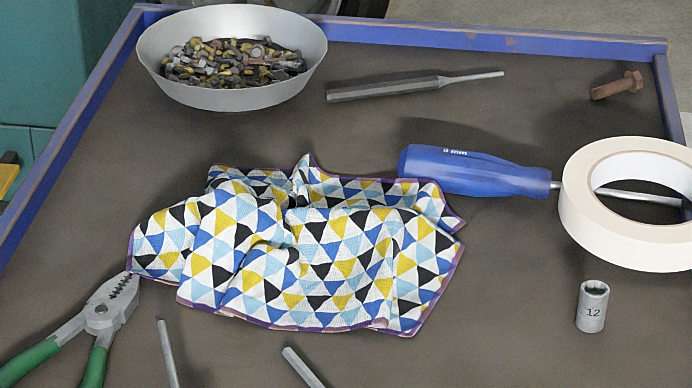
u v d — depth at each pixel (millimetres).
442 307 753
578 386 695
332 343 723
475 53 1040
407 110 957
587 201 787
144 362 707
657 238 760
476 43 1042
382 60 1027
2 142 2345
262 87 903
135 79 992
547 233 821
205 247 761
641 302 760
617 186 870
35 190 825
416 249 783
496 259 795
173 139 915
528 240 814
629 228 767
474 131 931
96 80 950
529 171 838
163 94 972
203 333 729
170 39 997
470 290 768
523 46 1038
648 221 834
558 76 1008
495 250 804
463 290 768
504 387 694
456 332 733
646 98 979
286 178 870
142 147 905
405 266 774
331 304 751
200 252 760
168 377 697
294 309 747
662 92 970
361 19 1048
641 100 976
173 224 789
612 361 714
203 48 995
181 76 953
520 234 819
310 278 773
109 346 713
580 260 796
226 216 762
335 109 956
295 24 1005
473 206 846
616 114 956
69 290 762
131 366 704
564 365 710
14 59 2240
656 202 831
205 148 905
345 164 889
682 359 716
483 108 961
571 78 1005
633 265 772
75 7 2169
